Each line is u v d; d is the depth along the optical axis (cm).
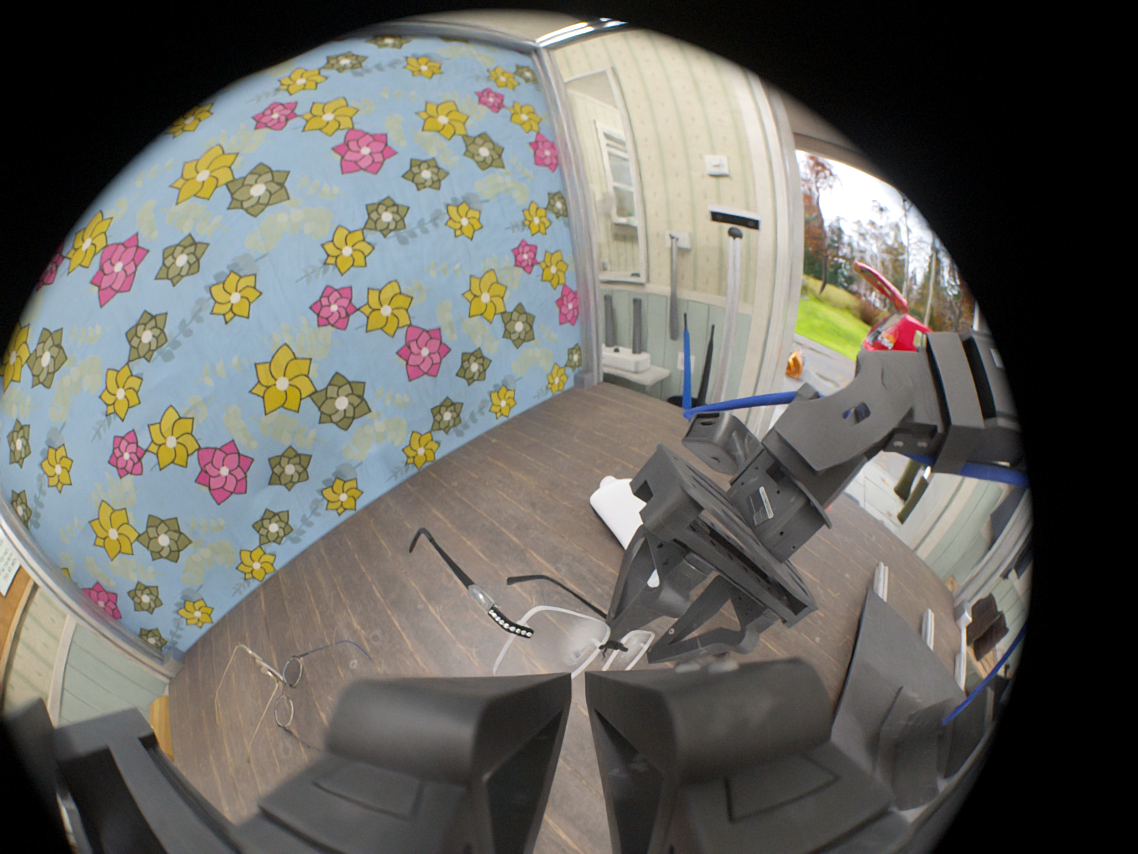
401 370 46.6
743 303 69.0
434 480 57.4
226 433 32.9
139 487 25.2
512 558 42.4
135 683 50.2
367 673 34.7
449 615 38.4
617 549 40.2
